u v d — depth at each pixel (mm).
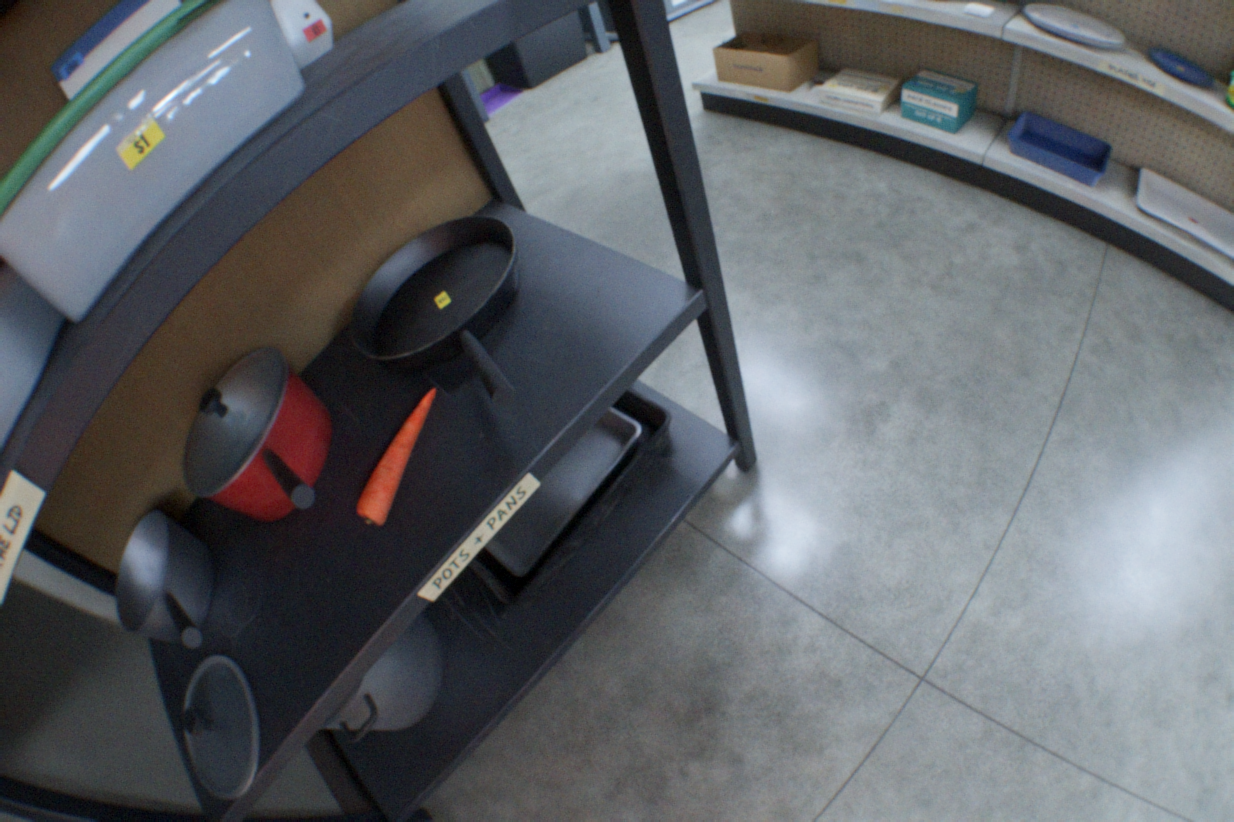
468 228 675
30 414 126
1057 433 856
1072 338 965
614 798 642
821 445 942
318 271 586
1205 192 933
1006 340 995
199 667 365
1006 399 920
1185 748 465
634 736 700
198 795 275
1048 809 497
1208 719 475
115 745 254
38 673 198
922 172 1361
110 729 265
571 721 725
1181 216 944
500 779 672
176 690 355
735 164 1512
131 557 396
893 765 608
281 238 521
